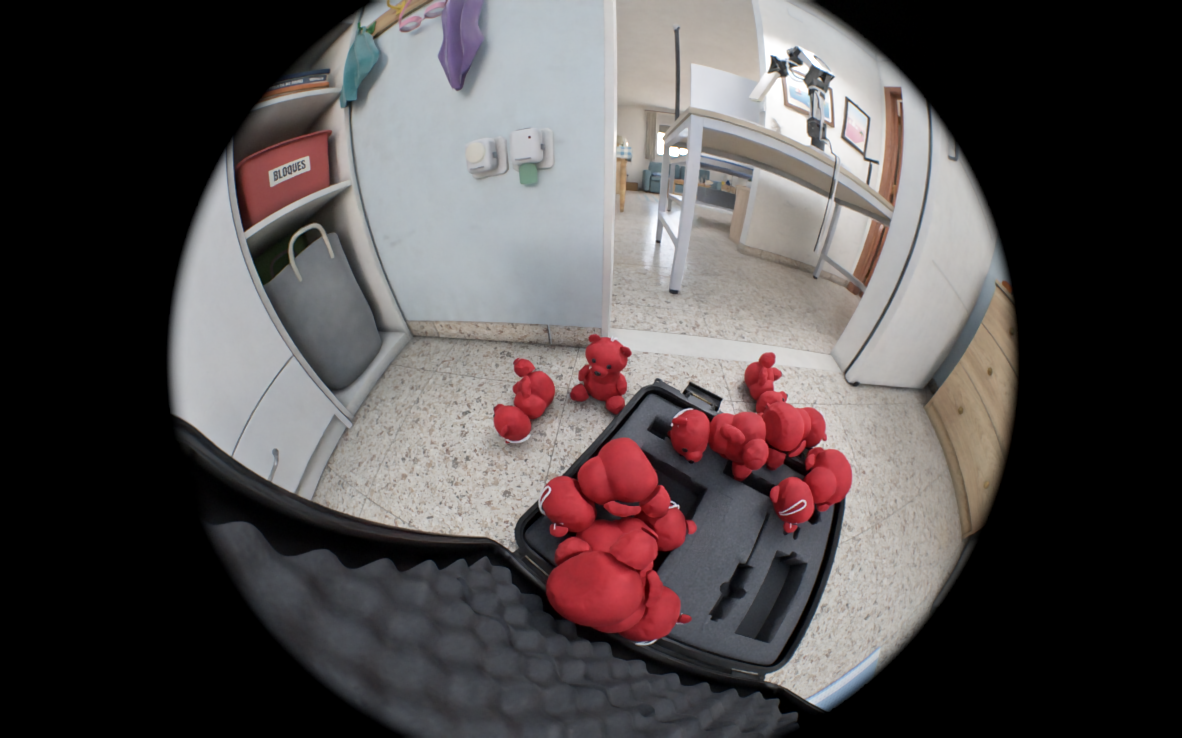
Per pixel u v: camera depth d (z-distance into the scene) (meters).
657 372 0.602
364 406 0.497
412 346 0.688
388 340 0.654
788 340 0.707
